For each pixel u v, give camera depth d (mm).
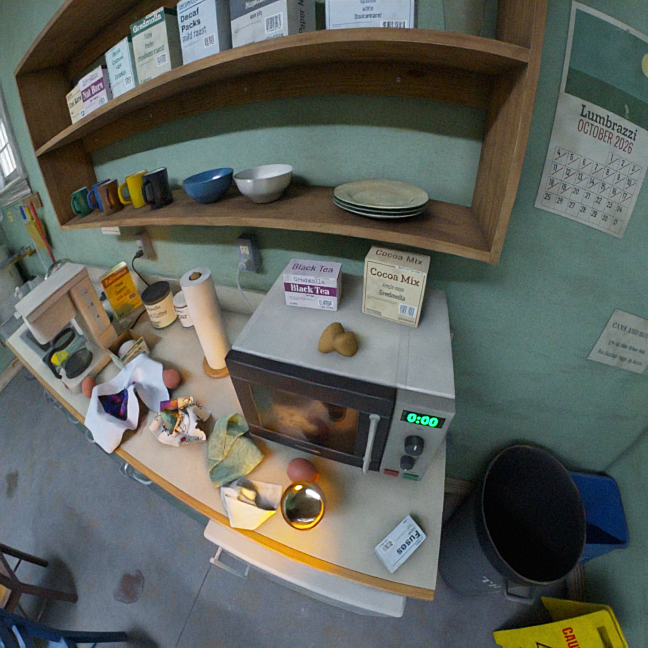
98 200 784
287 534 532
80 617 813
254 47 342
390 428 497
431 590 434
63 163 740
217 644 887
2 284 1525
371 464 597
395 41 292
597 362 677
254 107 618
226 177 616
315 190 671
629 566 584
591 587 747
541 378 802
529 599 573
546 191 501
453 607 978
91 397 707
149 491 1400
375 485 606
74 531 1133
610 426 787
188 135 711
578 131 392
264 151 689
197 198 618
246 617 991
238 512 544
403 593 437
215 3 346
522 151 315
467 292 740
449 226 501
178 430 696
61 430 1624
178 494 580
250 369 515
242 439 672
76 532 1132
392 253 544
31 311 561
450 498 1374
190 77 427
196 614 972
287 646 908
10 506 1106
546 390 821
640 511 631
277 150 678
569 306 630
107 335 865
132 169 841
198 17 368
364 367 499
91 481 1384
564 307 639
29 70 455
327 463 650
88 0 321
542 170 482
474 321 784
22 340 1005
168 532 1245
